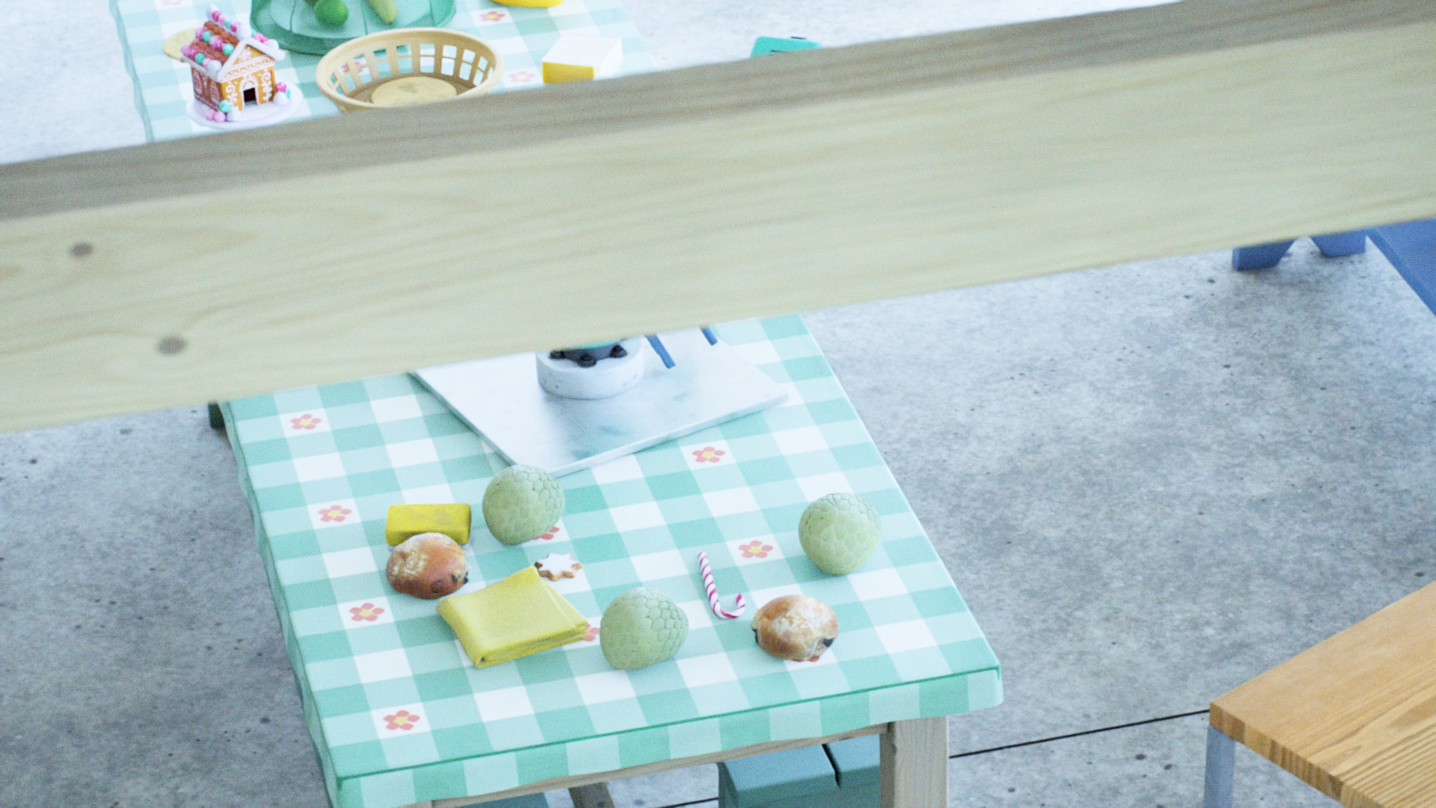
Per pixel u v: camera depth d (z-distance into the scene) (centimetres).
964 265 209.1
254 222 196.4
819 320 656.7
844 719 440.1
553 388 495.8
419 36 581.5
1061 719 551.5
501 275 202.0
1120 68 204.5
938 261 208.5
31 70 757.2
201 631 579.3
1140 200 209.5
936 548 592.5
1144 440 618.3
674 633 439.9
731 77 204.7
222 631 579.1
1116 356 642.4
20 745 554.3
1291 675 399.4
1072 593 580.1
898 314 657.5
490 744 431.4
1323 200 212.7
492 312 203.2
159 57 594.9
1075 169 207.3
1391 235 590.3
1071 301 659.4
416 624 453.3
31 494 615.7
